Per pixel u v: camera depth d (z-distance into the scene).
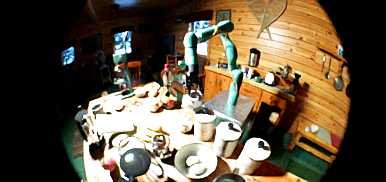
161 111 0.831
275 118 1.918
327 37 0.752
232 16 1.959
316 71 1.126
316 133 1.054
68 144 0.822
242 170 0.403
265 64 1.829
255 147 0.378
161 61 4.169
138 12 3.170
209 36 0.638
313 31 0.939
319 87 1.137
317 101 1.202
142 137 0.544
